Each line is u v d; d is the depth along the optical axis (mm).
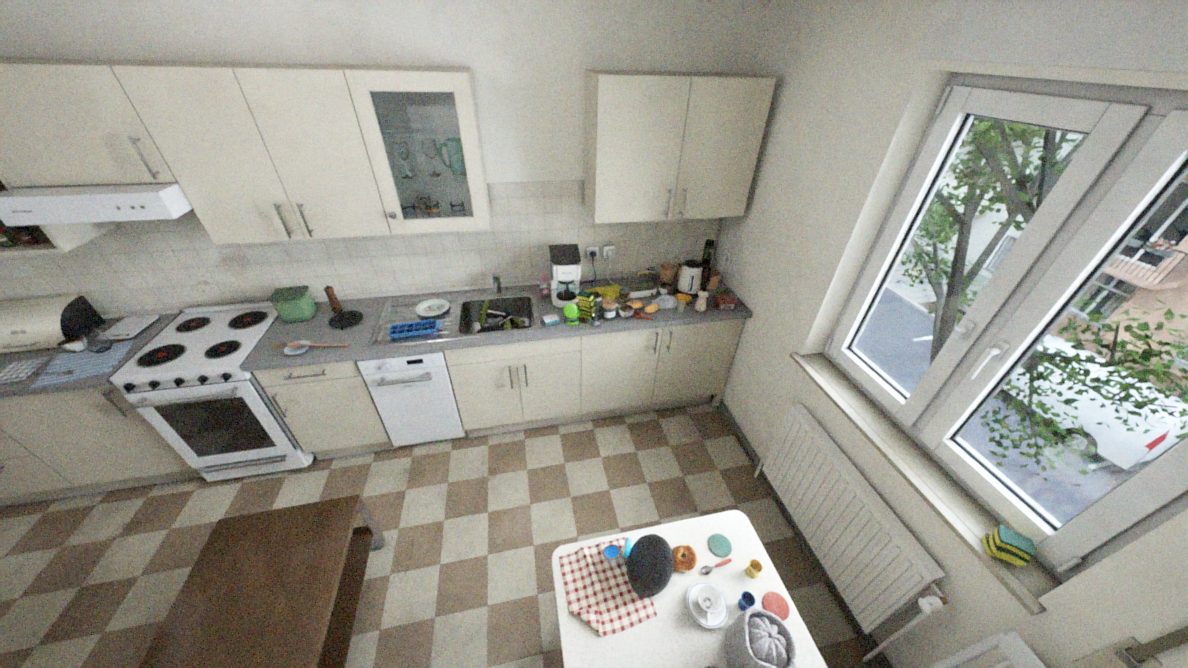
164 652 1464
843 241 1812
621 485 2560
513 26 1952
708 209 2378
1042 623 1226
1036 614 1210
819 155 1897
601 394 2768
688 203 2328
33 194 1590
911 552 1534
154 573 2072
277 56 1834
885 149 1567
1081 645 1140
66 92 1516
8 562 2094
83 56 1704
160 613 1933
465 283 2683
